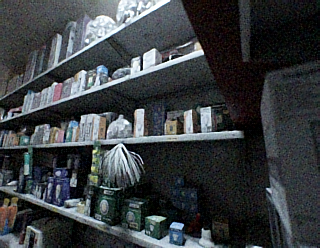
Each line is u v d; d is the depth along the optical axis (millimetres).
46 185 1236
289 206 127
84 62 1445
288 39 164
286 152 134
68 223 1325
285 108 140
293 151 132
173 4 884
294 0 143
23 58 2512
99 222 816
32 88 2022
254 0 143
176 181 878
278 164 141
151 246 628
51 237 1203
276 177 164
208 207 885
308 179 124
